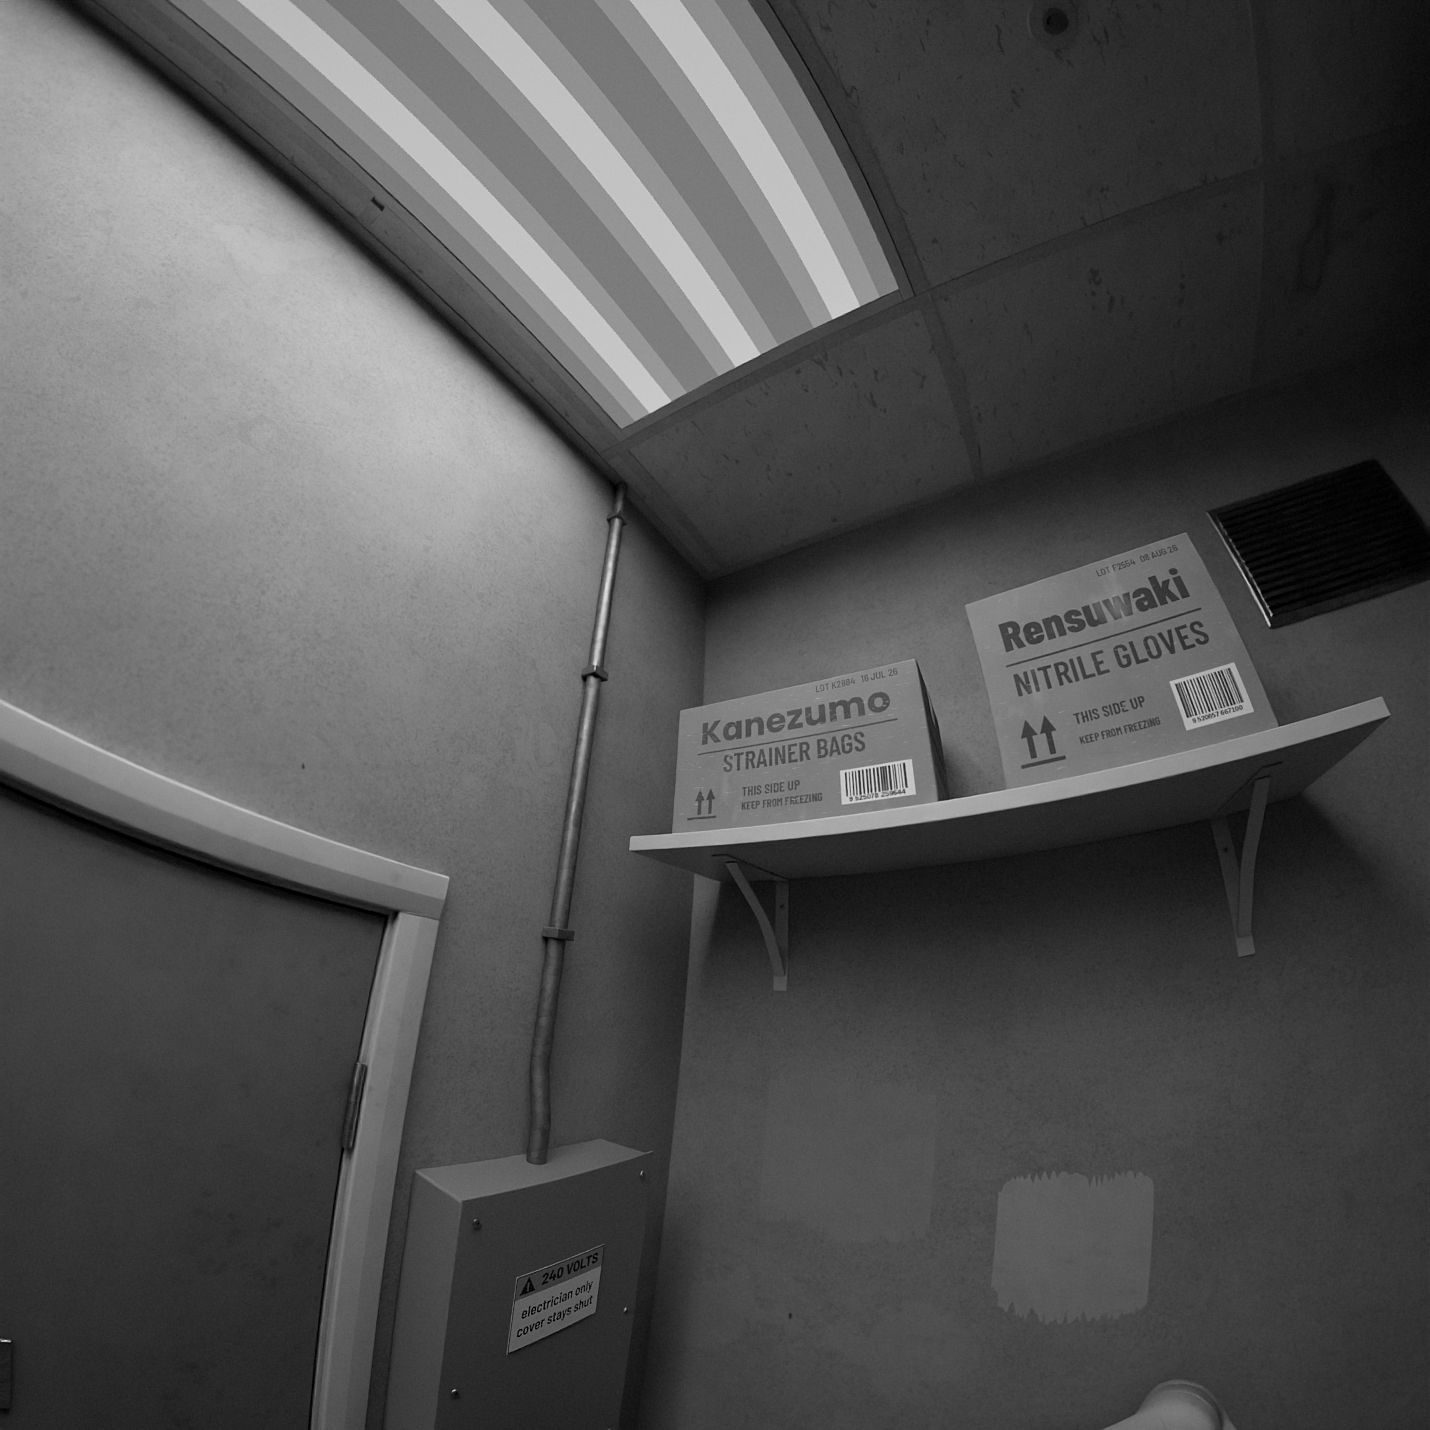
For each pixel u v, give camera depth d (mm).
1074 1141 433
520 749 747
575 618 916
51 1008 267
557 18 448
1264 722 348
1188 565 456
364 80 507
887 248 648
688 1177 701
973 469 956
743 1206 628
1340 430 496
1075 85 388
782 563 1238
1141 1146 377
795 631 1128
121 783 356
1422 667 340
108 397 403
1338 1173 199
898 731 634
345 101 530
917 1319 402
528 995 637
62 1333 149
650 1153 589
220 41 429
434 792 621
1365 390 466
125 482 412
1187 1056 398
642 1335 551
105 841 343
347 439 636
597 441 1045
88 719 354
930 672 895
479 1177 453
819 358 830
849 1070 664
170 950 357
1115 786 425
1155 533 705
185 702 426
